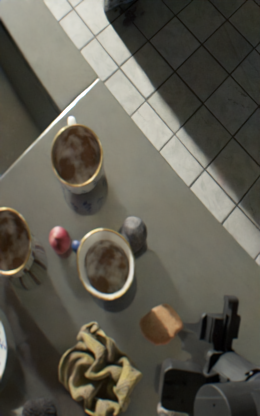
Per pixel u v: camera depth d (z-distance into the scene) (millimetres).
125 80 1720
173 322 620
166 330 612
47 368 538
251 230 1588
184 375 422
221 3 1988
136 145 736
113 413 522
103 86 766
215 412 372
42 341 554
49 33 781
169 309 628
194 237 694
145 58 1782
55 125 711
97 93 757
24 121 952
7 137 923
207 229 705
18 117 951
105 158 712
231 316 507
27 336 550
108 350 557
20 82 892
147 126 1662
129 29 1820
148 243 671
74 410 522
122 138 735
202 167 1649
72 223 650
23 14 782
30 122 955
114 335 593
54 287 598
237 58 1886
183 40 1861
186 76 1793
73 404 526
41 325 565
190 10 1933
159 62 1790
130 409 546
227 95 1801
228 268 685
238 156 1701
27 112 963
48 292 591
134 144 736
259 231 1594
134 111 1676
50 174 674
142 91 1718
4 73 985
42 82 737
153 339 601
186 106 1738
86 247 591
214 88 1801
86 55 1721
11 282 578
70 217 654
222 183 1639
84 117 732
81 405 528
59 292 597
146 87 1729
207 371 475
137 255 658
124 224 637
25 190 649
